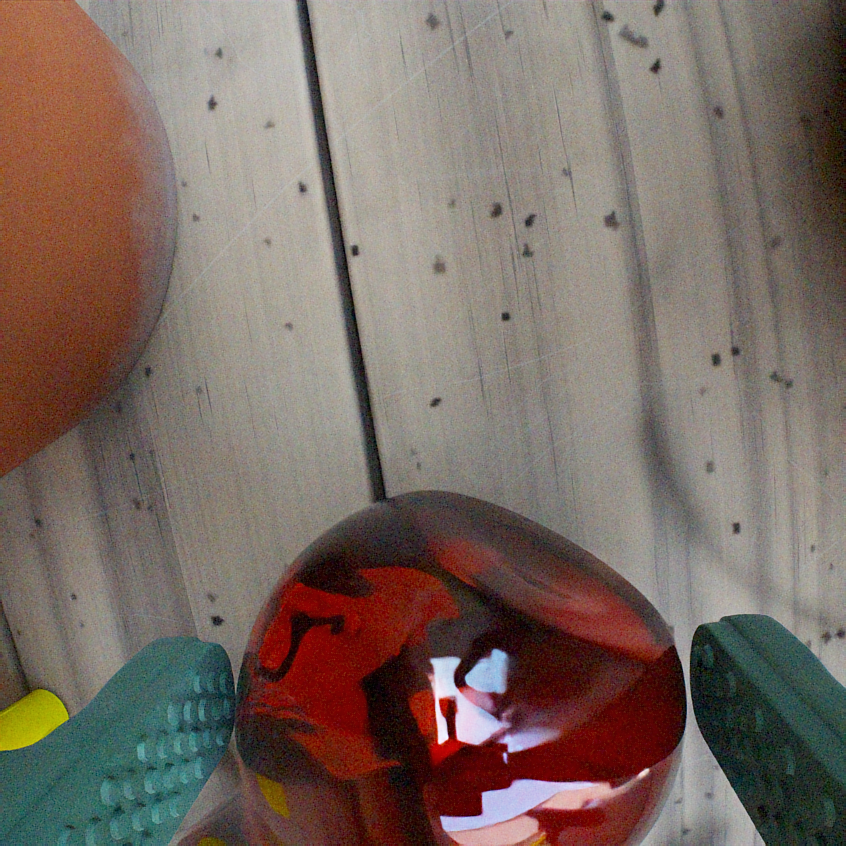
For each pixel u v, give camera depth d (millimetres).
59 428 112
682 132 107
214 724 89
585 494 121
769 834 62
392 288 120
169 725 75
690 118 107
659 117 108
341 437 127
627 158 110
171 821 72
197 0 118
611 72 108
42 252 76
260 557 134
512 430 121
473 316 119
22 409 86
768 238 108
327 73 116
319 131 122
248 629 138
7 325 72
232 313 127
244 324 127
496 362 119
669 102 107
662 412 116
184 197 125
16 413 85
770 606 118
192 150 123
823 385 110
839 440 111
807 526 114
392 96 115
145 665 83
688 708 124
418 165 116
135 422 134
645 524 120
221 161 122
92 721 68
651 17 105
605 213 112
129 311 111
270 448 130
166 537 137
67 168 78
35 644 150
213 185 123
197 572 137
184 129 122
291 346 126
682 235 110
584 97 109
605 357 116
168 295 128
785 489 114
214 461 132
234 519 134
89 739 64
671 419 116
